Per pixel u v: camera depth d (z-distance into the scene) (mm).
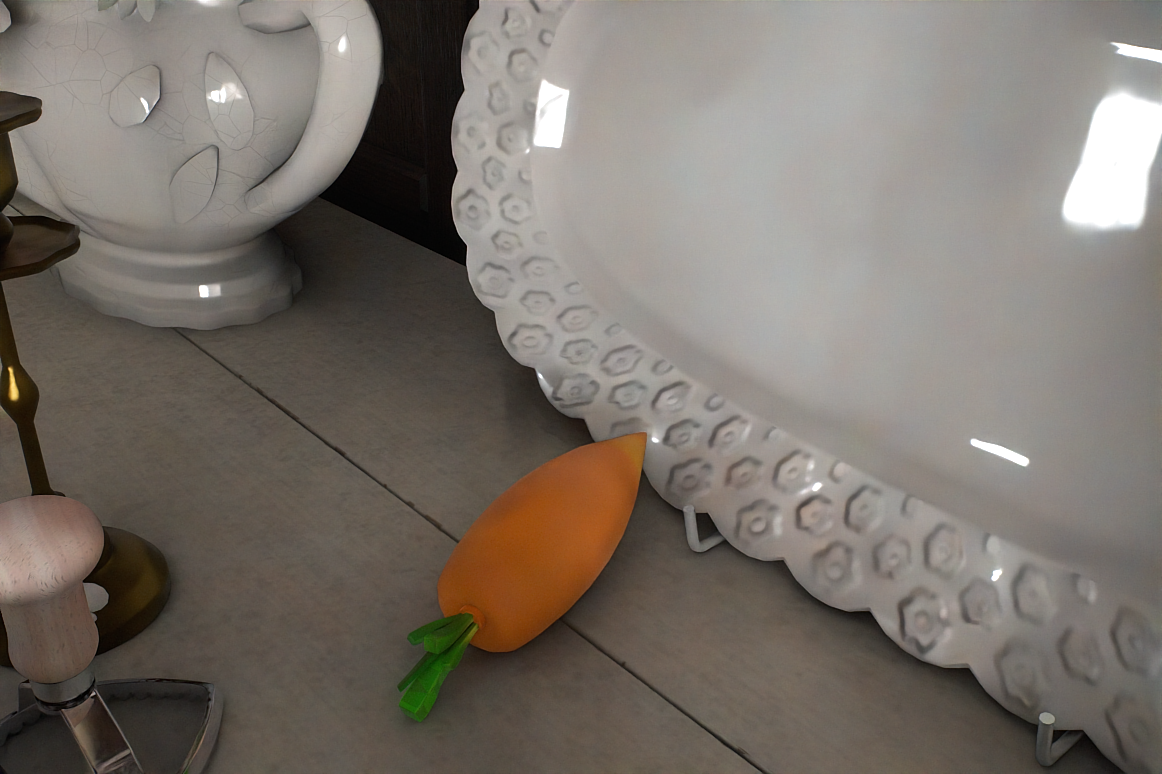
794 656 364
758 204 414
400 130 815
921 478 367
